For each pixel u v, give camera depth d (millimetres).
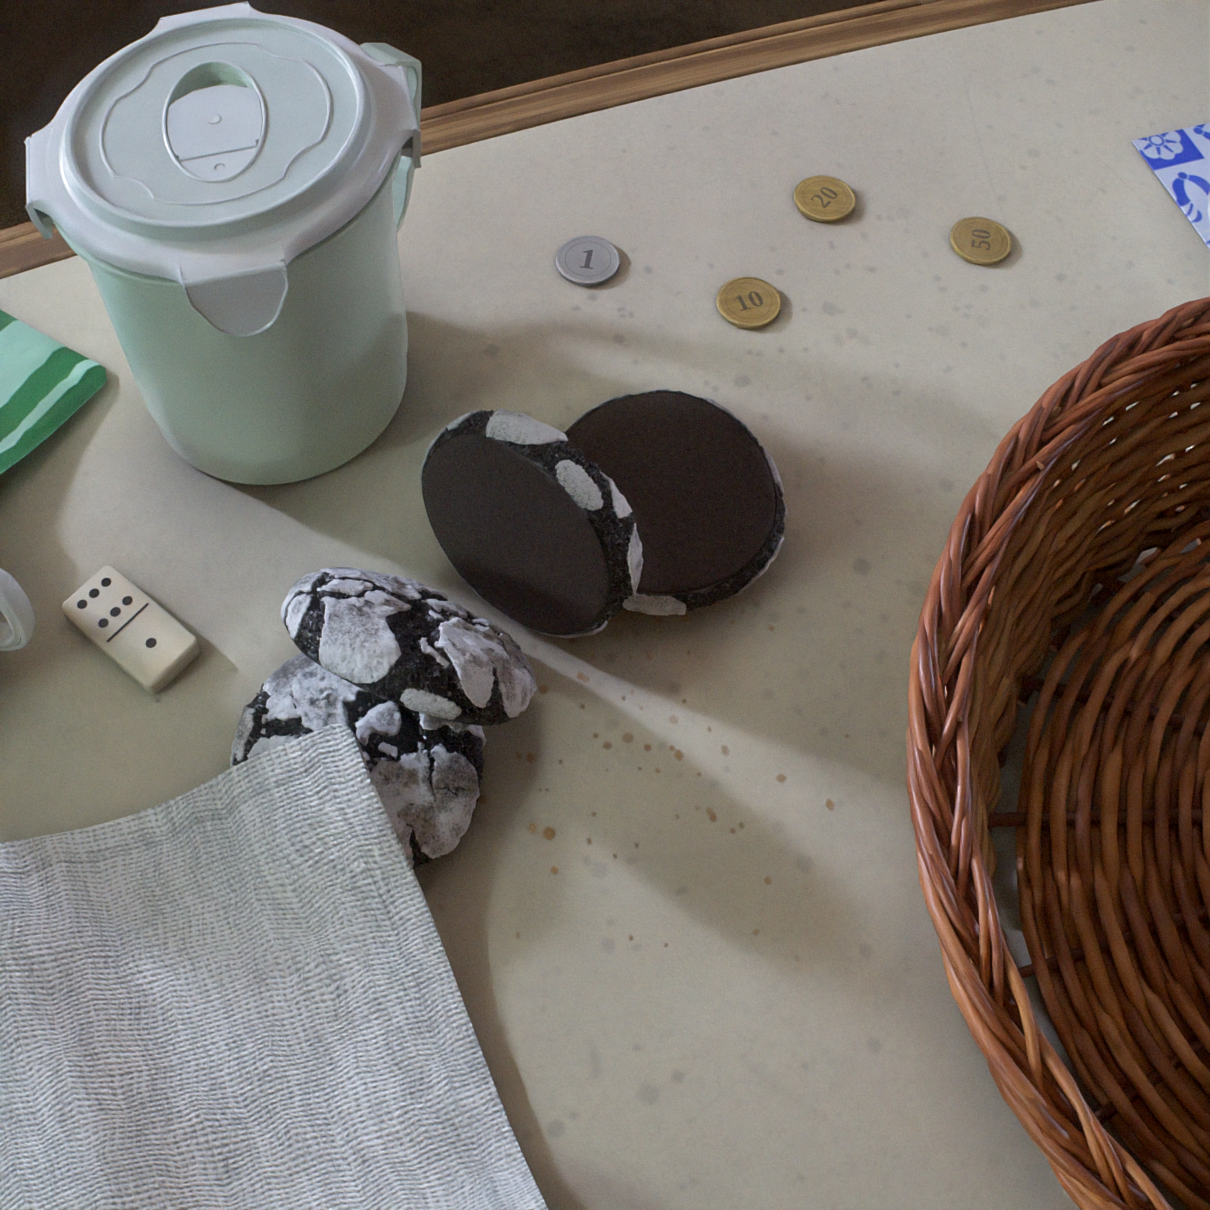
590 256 628
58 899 494
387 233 519
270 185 471
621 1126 473
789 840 516
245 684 542
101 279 498
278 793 497
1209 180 653
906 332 613
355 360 539
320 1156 463
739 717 536
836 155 658
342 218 474
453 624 496
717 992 492
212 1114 467
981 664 466
